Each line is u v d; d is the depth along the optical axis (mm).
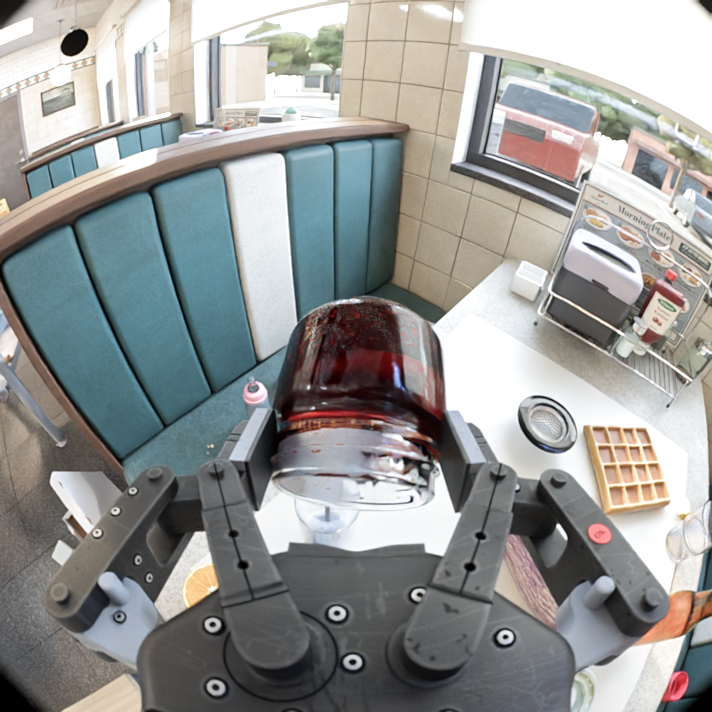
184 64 1398
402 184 1070
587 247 605
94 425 559
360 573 60
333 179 815
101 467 1050
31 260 340
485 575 52
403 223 1157
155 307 587
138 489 75
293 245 817
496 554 56
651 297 523
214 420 783
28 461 960
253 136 575
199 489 80
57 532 799
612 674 192
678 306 480
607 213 632
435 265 1165
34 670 337
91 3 1248
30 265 341
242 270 730
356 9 735
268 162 633
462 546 59
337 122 774
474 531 63
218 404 818
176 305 629
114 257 471
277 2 828
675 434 480
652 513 362
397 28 720
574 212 686
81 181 410
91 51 2208
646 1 238
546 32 480
